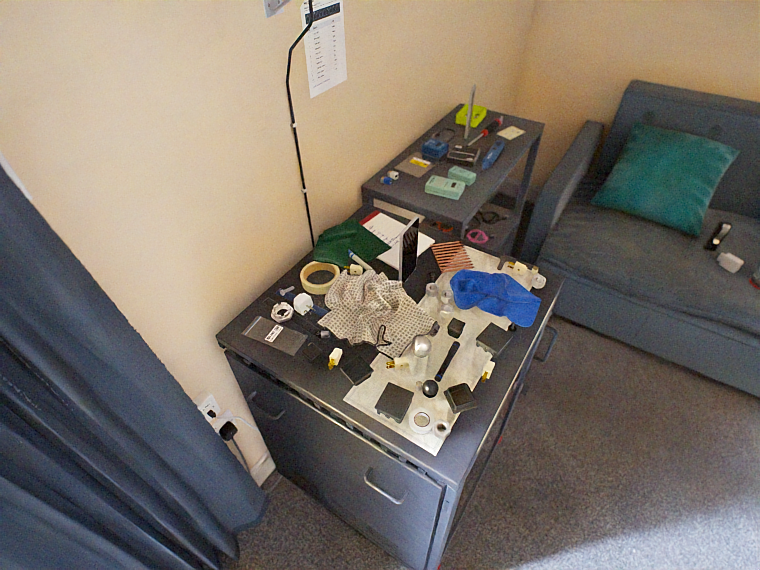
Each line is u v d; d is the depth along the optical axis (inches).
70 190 26.95
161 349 38.04
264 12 33.79
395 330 37.96
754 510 59.13
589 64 84.57
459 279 42.58
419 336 36.37
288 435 45.45
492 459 64.63
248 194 39.72
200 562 53.83
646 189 73.69
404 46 51.87
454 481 29.62
